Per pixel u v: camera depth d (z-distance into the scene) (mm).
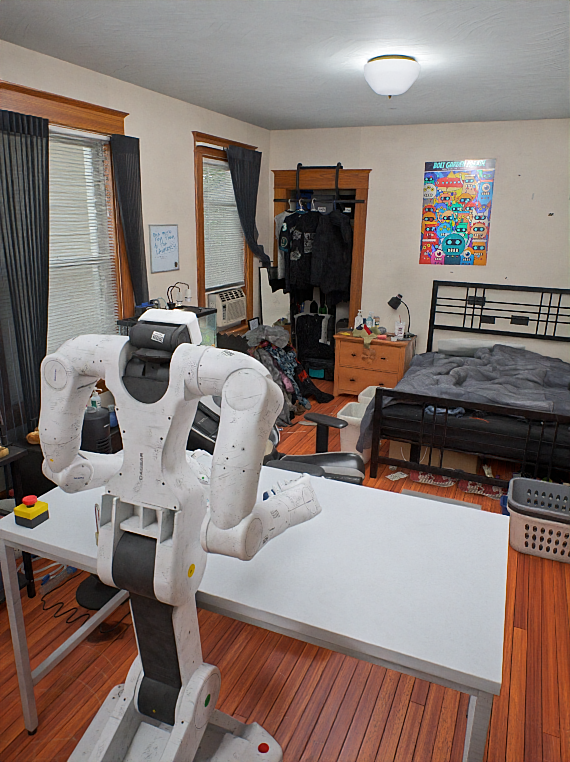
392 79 2897
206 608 1407
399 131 5042
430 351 5378
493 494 3556
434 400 3486
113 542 1190
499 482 3453
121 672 2153
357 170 5244
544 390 4103
